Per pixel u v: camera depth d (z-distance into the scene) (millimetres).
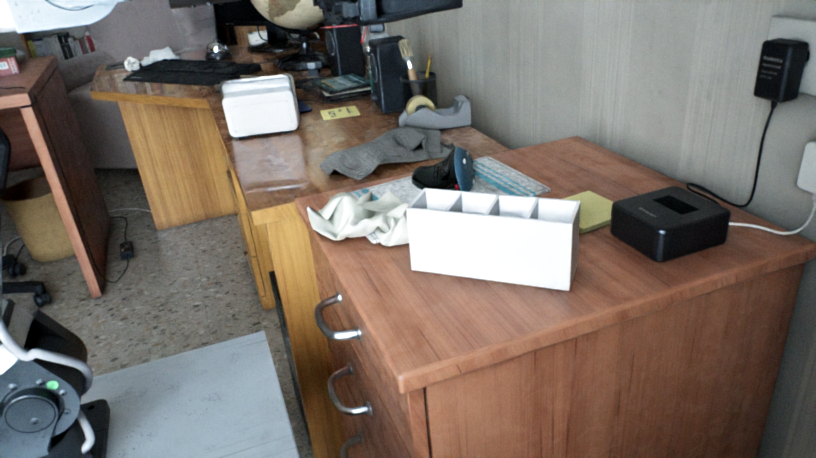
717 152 896
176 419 604
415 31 1871
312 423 1286
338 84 1659
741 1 802
